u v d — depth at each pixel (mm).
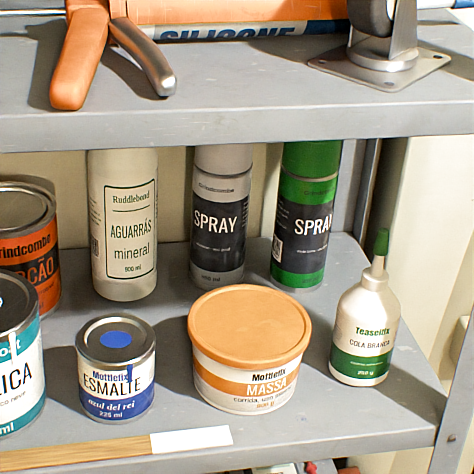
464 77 643
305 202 900
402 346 897
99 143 565
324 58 653
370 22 600
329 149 871
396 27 614
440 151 966
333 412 808
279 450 772
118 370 741
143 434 770
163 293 954
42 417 781
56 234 883
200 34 661
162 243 1051
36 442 755
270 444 768
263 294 839
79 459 736
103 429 773
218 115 571
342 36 708
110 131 562
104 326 782
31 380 746
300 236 925
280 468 1171
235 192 893
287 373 783
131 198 859
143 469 750
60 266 987
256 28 667
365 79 621
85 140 562
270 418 796
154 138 571
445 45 703
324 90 606
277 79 619
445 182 992
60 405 796
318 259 949
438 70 653
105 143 566
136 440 758
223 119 573
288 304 827
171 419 788
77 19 613
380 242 766
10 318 714
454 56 682
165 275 983
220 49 665
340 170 1036
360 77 623
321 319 929
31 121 546
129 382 751
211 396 798
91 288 954
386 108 594
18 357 717
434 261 1057
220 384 781
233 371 764
